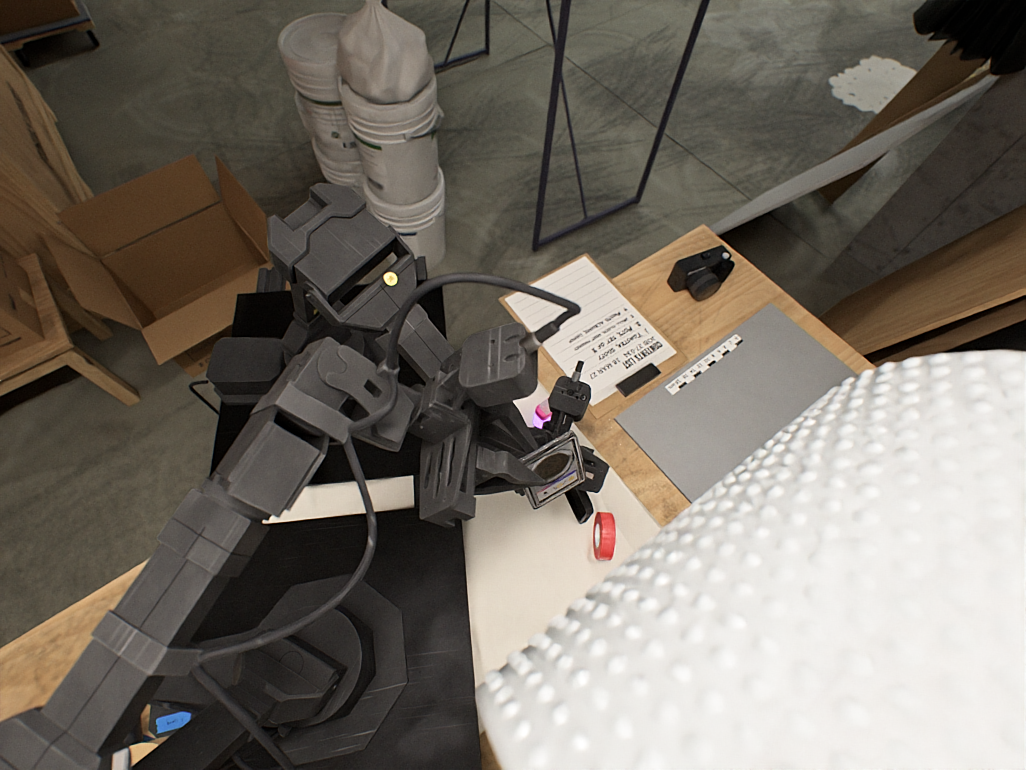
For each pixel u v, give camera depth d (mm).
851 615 169
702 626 190
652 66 2887
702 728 160
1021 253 1029
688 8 3185
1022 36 1277
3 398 1846
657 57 2929
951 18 1366
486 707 216
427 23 3051
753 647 174
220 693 303
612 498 812
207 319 1612
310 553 720
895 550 184
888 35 3082
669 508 836
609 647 204
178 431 1799
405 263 483
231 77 2766
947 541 180
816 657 165
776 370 957
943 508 190
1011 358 239
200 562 290
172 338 1577
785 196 1592
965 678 147
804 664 162
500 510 799
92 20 2999
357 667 584
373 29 1379
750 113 2703
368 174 1760
